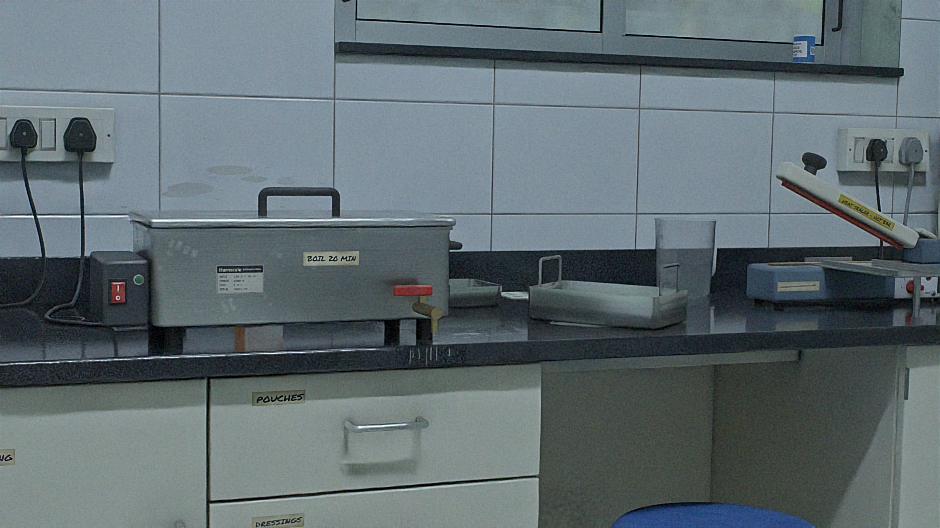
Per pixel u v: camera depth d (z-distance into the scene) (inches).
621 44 107.55
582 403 100.64
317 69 92.57
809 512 93.47
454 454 73.37
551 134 99.45
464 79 96.57
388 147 94.93
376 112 94.38
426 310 69.82
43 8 85.71
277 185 92.26
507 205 98.66
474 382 73.43
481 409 73.73
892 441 85.27
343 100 93.44
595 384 100.90
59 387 65.41
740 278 104.75
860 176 109.90
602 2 105.68
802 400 94.03
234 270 68.23
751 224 106.48
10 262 84.87
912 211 112.13
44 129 85.13
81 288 86.60
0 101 85.26
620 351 75.46
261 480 69.53
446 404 72.94
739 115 105.20
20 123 83.78
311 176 93.08
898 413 84.88
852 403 88.92
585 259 99.68
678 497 104.43
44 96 86.20
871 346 82.02
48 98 86.30
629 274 101.14
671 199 103.64
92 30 86.92
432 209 96.55
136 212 71.65
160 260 66.90
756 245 106.82
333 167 93.59
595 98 100.51
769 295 91.34
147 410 67.07
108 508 66.79
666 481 103.91
